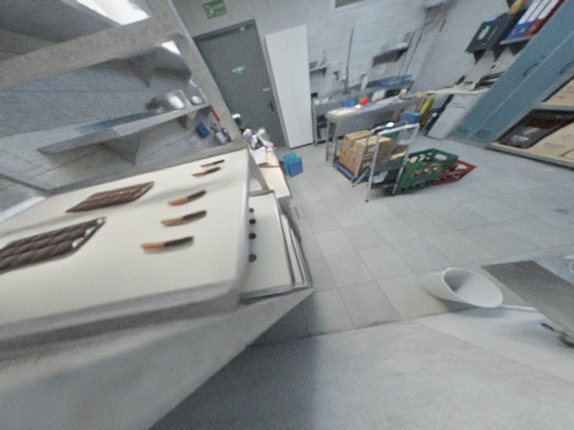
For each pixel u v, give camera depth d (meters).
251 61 2.221
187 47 0.194
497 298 0.679
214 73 2.271
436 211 1.366
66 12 0.395
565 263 0.340
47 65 0.187
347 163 1.942
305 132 2.988
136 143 0.549
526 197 1.291
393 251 1.170
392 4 1.947
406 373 0.426
